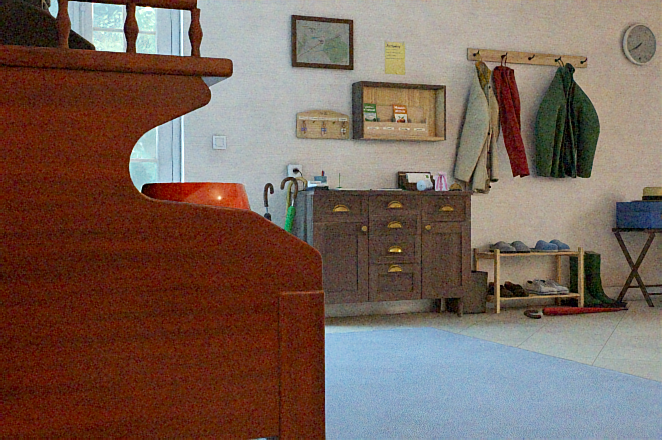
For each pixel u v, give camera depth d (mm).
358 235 5421
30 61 602
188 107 649
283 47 5665
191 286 651
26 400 608
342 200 5378
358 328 5252
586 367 3875
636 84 6764
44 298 611
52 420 614
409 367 3926
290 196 5557
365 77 5889
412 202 5571
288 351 679
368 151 5903
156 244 641
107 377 628
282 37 5661
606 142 6660
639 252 6792
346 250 5400
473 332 5056
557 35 6478
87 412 623
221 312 660
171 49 5488
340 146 5824
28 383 608
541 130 6222
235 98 5546
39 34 673
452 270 5687
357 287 5429
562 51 6497
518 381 3596
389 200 5509
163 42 5457
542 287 6175
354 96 5823
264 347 673
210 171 5489
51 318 613
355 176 5868
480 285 5960
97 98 624
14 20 670
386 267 5497
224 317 661
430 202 5620
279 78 5657
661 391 3364
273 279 676
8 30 669
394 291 5520
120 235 631
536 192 6422
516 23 6341
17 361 605
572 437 2718
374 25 5910
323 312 690
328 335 4896
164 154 5467
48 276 612
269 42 5628
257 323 671
